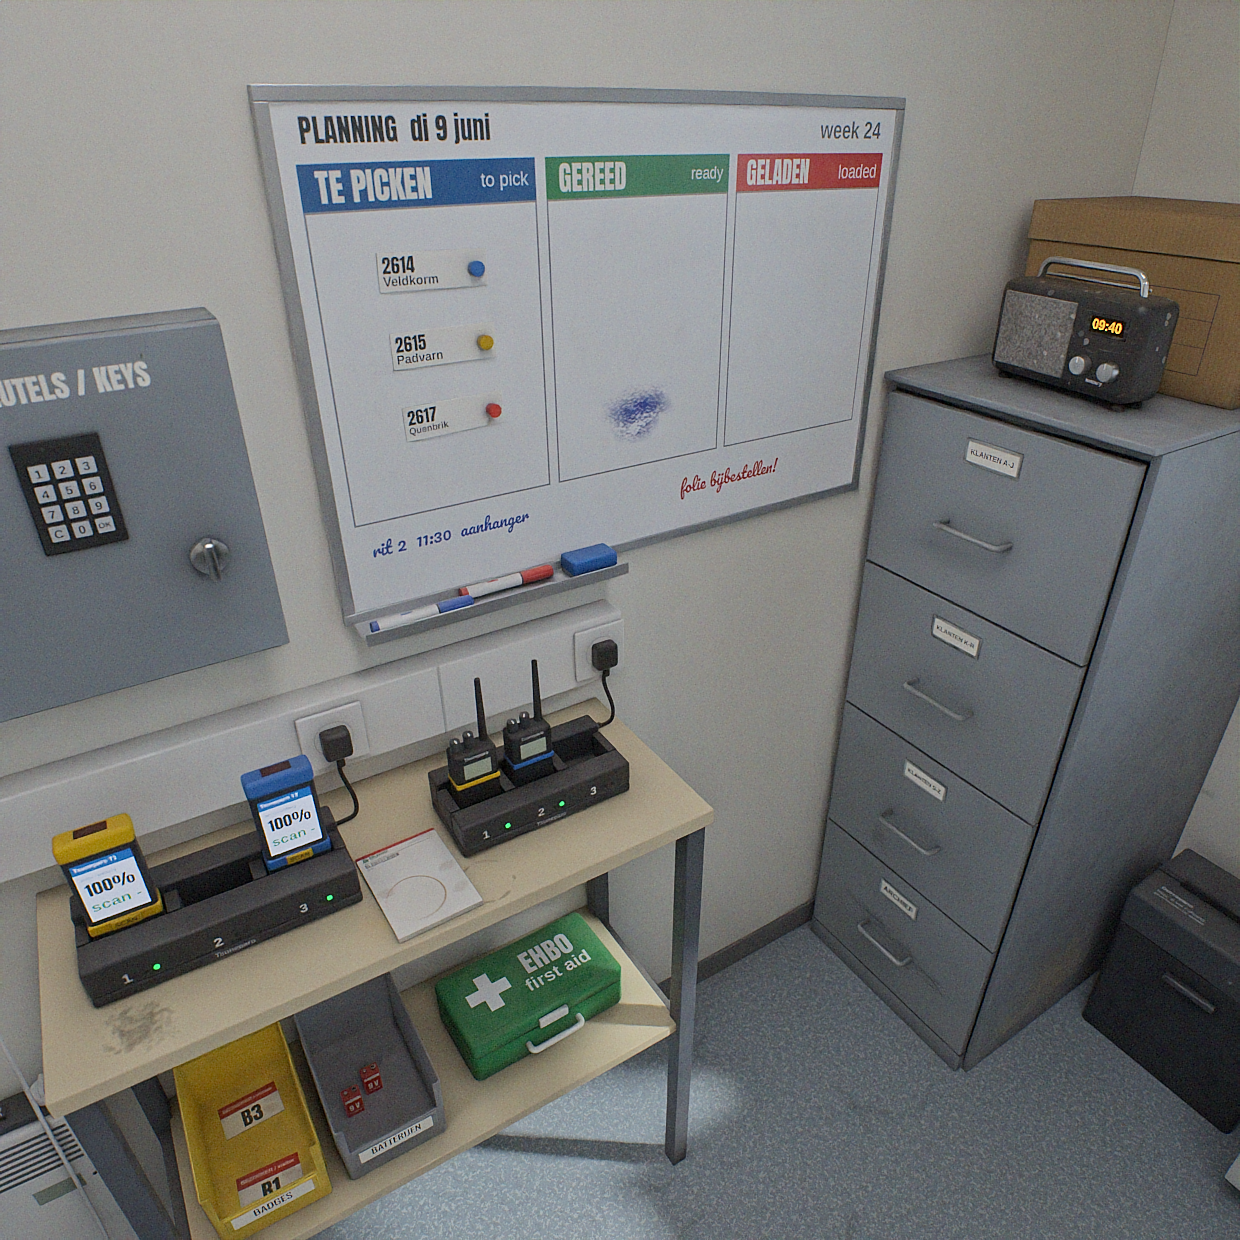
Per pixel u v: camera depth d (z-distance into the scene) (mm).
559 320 1081
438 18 877
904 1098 1701
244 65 806
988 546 1302
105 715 995
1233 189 1455
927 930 1706
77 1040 861
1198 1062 1625
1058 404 1255
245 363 920
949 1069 1753
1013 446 1259
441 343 1011
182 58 778
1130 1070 1740
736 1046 1807
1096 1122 1647
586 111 987
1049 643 1295
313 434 975
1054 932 1662
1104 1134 1626
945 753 1540
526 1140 1635
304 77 837
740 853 1820
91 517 814
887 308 1389
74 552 823
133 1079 842
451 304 1000
